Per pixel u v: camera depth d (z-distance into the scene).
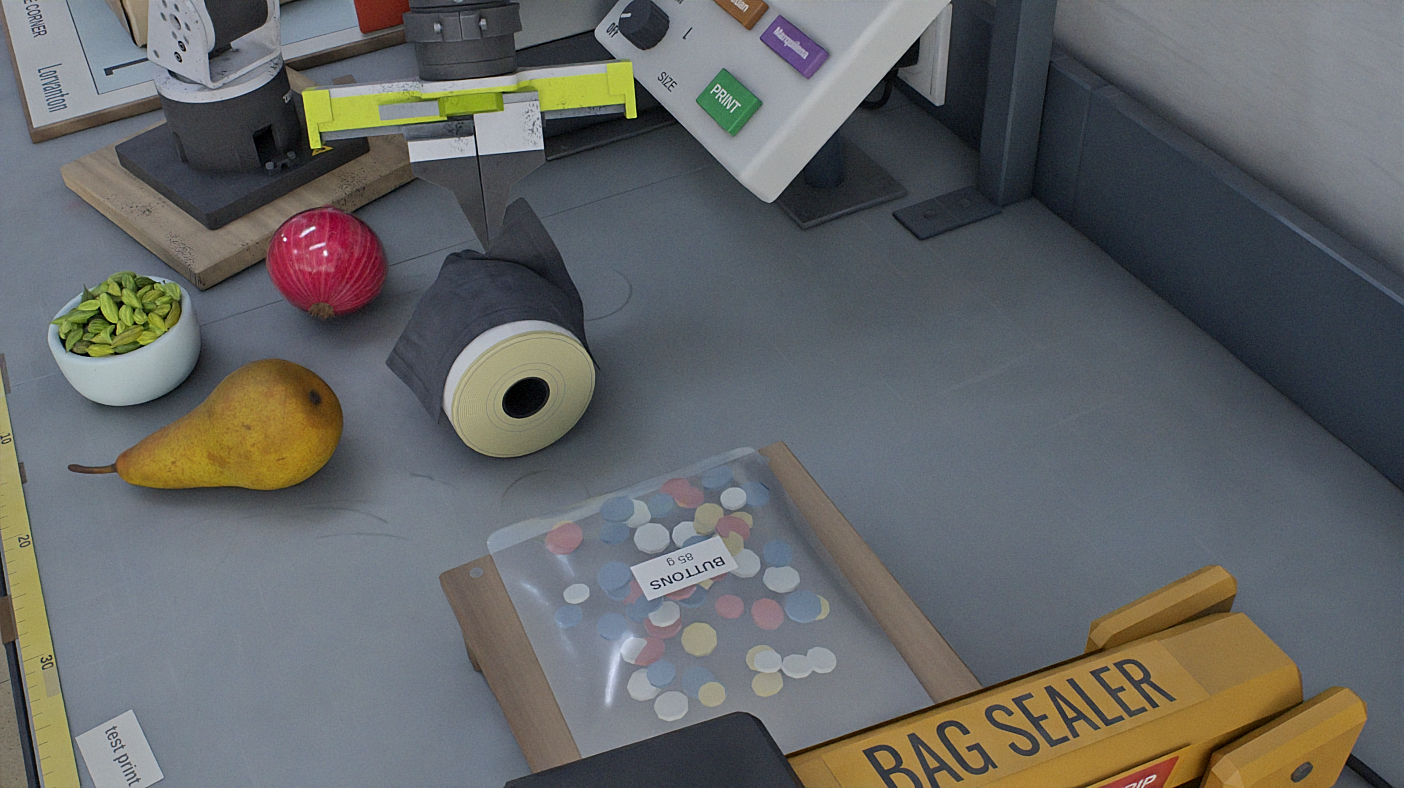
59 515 0.805
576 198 1.030
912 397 0.852
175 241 0.977
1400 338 0.740
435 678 0.707
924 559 0.754
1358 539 0.751
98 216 1.041
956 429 0.829
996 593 0.734
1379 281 0.743
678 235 0.990
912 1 0.819
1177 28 0.868
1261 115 0.828
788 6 0.872
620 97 0.794
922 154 1.057
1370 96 0.750
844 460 0.813
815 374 0.871
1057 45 0.983
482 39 0.756
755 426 0.838
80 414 0.871
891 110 1.107
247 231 0.983
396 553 0.772
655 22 0.930
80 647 0.730
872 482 0.799
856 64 0.828
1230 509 0.772
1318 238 0.775
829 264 0.957
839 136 0.998
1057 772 0.489
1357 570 0.735
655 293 0.940
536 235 0.825
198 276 0.952
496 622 0.649
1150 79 0.907
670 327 0.912
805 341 0.896
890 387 0.860
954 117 1.066
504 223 0.812
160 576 0.766
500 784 0.659
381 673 0.711
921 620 0.640
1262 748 0.521
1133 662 0.533
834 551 0.673
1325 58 0.769
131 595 0.756
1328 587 0.727
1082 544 0.757
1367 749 0.652
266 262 0.899
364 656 0.719
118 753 0.678
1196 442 0.813
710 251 0.974
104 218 1.038
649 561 0.639
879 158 1.055
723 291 0.939
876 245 0.971
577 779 0.427
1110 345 0.881
